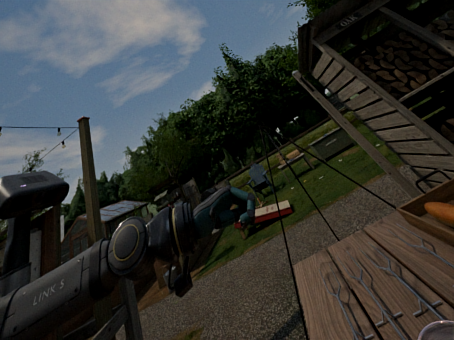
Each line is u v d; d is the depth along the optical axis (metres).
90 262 0.263
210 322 1.984
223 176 31.019
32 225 1.836
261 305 1.806
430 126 1.637
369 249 0.570
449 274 0.392
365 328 0.387
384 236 0.584
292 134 30.855
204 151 34.572
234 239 3.909
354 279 0.505
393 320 0.374
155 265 3.854
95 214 1.803
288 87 33.791
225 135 33.386
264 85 35.011
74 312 0.240
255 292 2.025
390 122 1.782
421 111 2.079
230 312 1.955
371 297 0.438
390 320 0.355
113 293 3.906
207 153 34.341
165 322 2.463
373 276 0.483
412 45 1.849
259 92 34.048
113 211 8.379
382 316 0.380
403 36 1.894
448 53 1.704
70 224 39.869
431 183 1.774
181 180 37.255
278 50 40.650
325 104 2.320
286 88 34.034
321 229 2.441
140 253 0.259
